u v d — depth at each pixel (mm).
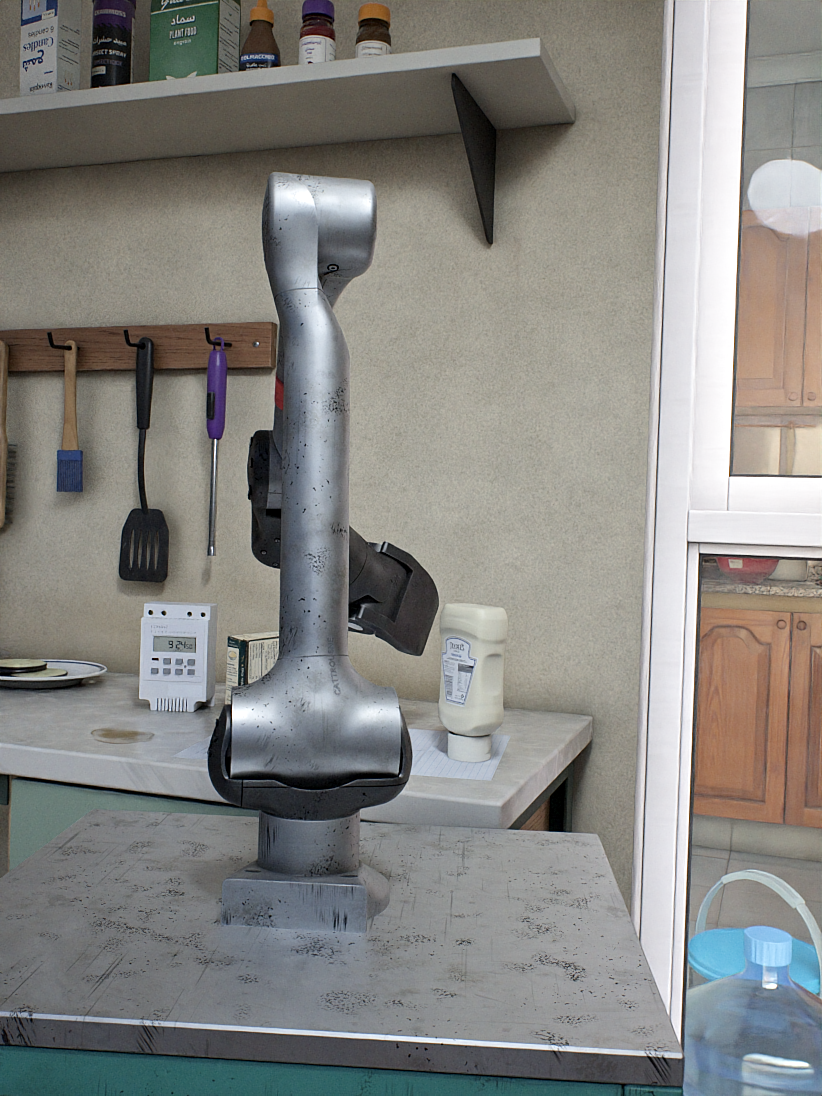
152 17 1400
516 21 1351
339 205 735
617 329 1312
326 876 673
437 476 1387
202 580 1498
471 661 1024
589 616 1325
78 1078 532
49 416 1578
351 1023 534
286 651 699
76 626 1565
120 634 1541
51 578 1578
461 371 1376
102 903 685
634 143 1305
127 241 1534
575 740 1200
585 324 1325
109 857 777
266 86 1244
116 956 605
